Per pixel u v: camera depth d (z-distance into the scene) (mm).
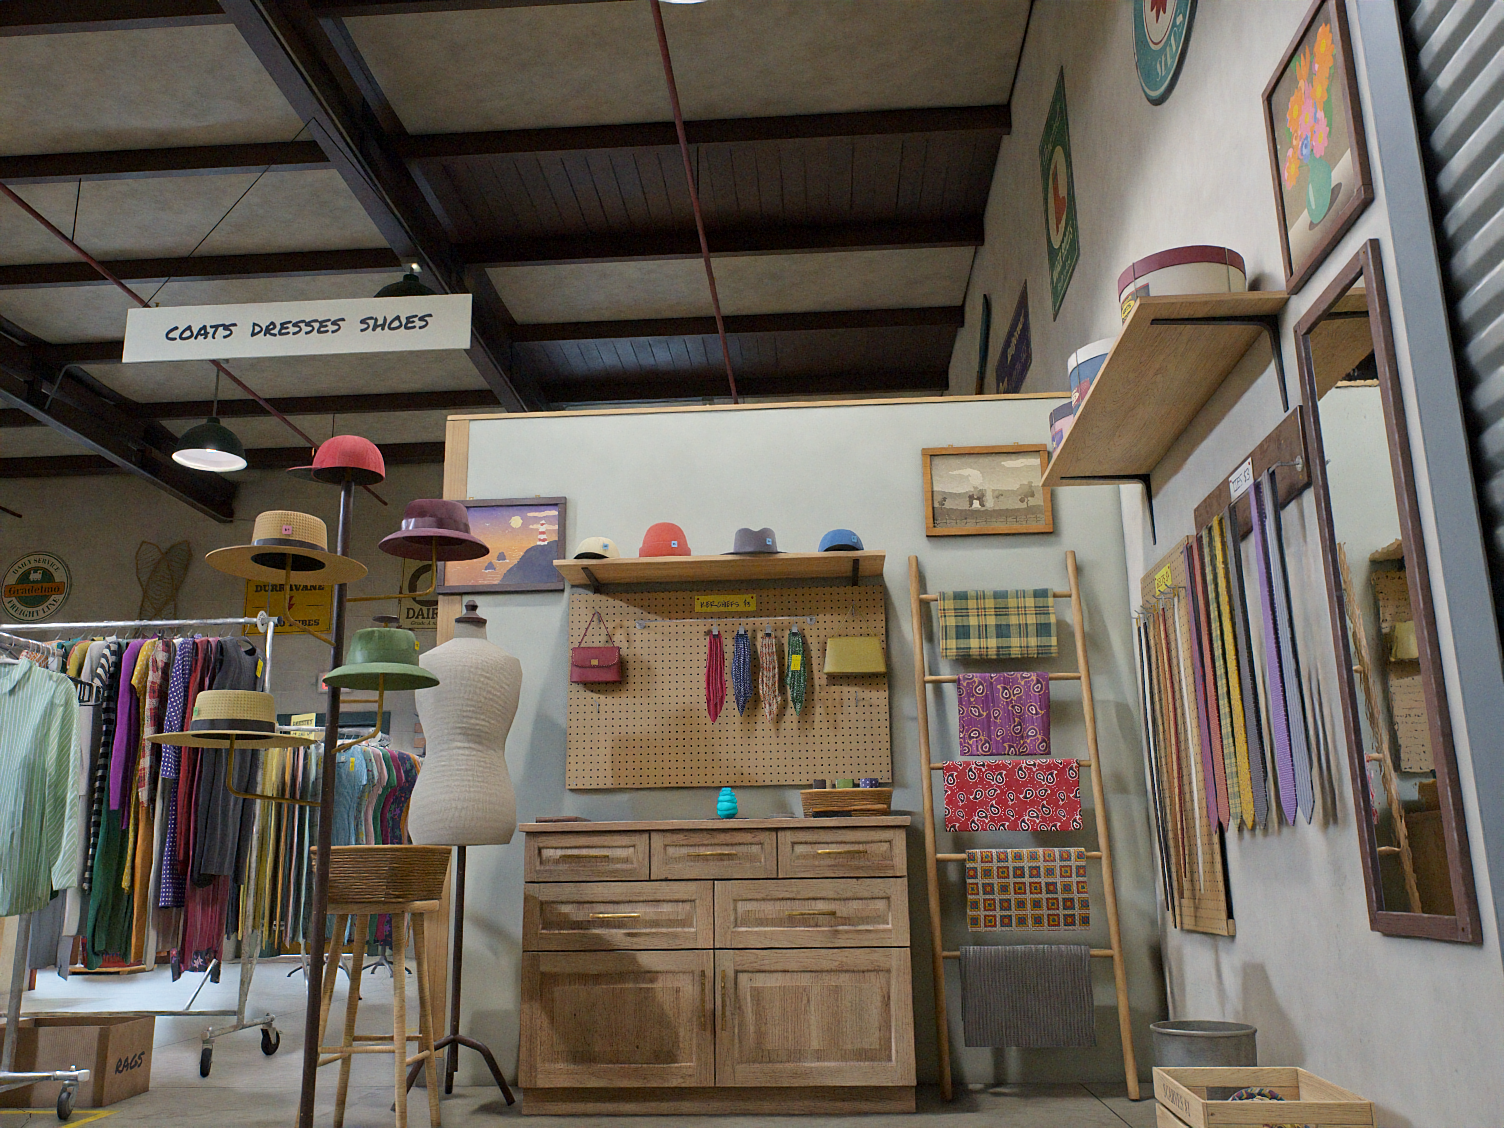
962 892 4189
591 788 4348
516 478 4645
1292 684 2684
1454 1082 2177
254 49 5296
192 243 7926
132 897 4964
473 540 3215
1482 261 1889
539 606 4522
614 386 10365
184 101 6472
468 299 5491
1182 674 3561
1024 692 4210
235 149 6901
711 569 4337
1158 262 2963
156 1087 4215
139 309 5585
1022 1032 3811
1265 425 3001
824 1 5803
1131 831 4200
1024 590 4344
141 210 7495
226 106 6530
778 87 6427
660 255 7932
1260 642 3080
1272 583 2826
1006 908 3946
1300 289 2760
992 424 4574
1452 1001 2175
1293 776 2699
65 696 3752
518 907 4273
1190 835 3645
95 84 6327
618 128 6775
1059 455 3873
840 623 4410
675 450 4631
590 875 3729
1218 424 3353
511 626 4511
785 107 6631
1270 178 2920
